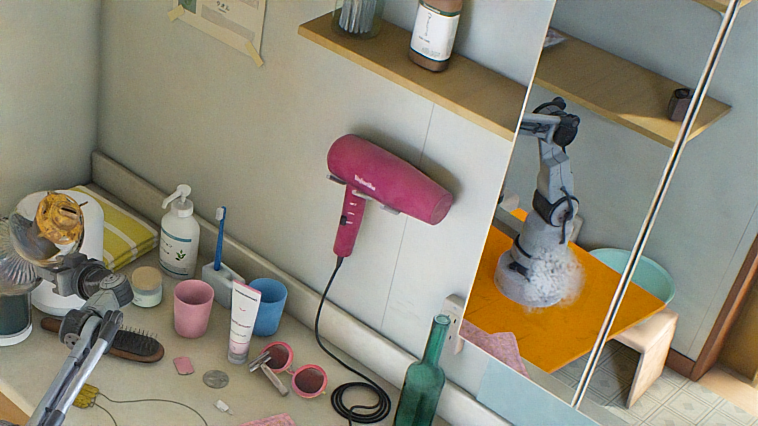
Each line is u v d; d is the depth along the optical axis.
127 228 2.307
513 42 1.609
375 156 1.797
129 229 2.306
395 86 1.799
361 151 1.809
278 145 2.051
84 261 1.742
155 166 2.344
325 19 1.749
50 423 1.493
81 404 2.006
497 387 1.889
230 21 2.004
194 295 2.152
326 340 2.152
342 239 1.924
